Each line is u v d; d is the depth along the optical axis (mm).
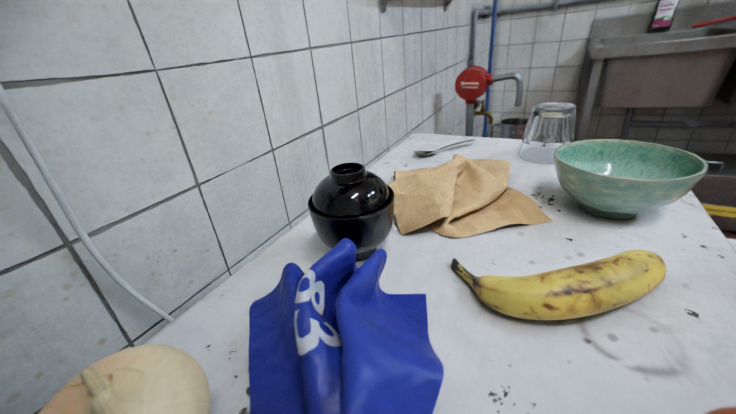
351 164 359
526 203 440
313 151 674
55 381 356
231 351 279
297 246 410
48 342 345
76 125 335
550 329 271
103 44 345
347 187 327
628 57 1540
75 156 338
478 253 367
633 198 353
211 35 444
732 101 1488
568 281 266
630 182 343
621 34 1923
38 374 344
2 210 303
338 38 691
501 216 419
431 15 1137
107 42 348
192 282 473
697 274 314
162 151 409
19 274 318
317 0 617
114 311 391
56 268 339
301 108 623
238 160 512
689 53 1453
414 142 734
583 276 269
